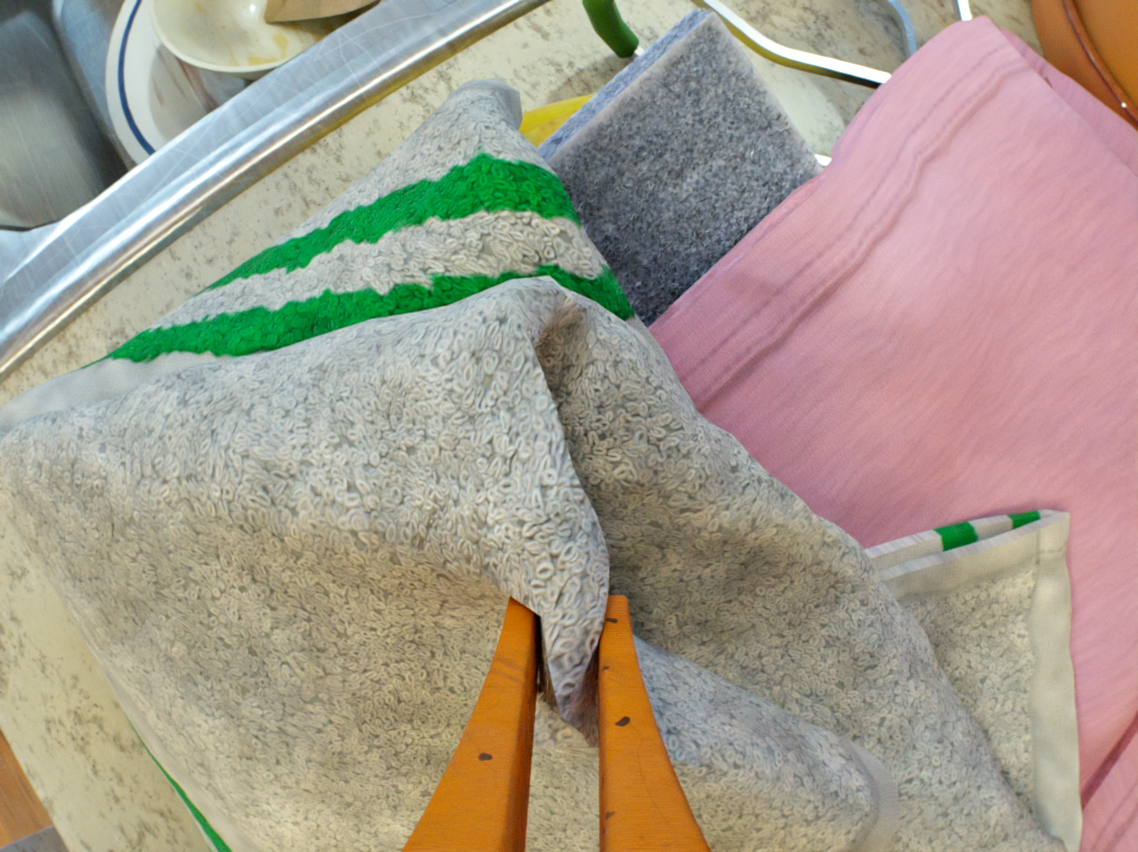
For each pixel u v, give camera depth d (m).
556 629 0.106
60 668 0.230
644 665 0.136
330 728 0.144
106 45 0.480
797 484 0.182
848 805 0.137
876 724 0.167
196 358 0.158
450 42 0.255
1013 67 0.184
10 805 1.090
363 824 0.157
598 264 0.147
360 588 0.127
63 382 0.167
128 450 0.132
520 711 0.094
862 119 0.175
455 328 0.114
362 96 0.253
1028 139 0.182
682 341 0.166
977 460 0.193
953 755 0.169
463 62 0.258
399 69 0.254
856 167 0.167
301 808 0.156
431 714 0.143
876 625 0.166
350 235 0.156
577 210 0.156
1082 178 0.179
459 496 0.110
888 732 0.167
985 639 0.196
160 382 0.137
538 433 0.108
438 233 0.145
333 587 0.128
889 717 0.168
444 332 0.115
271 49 0.458
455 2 0.258
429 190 0.149
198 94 0.462
